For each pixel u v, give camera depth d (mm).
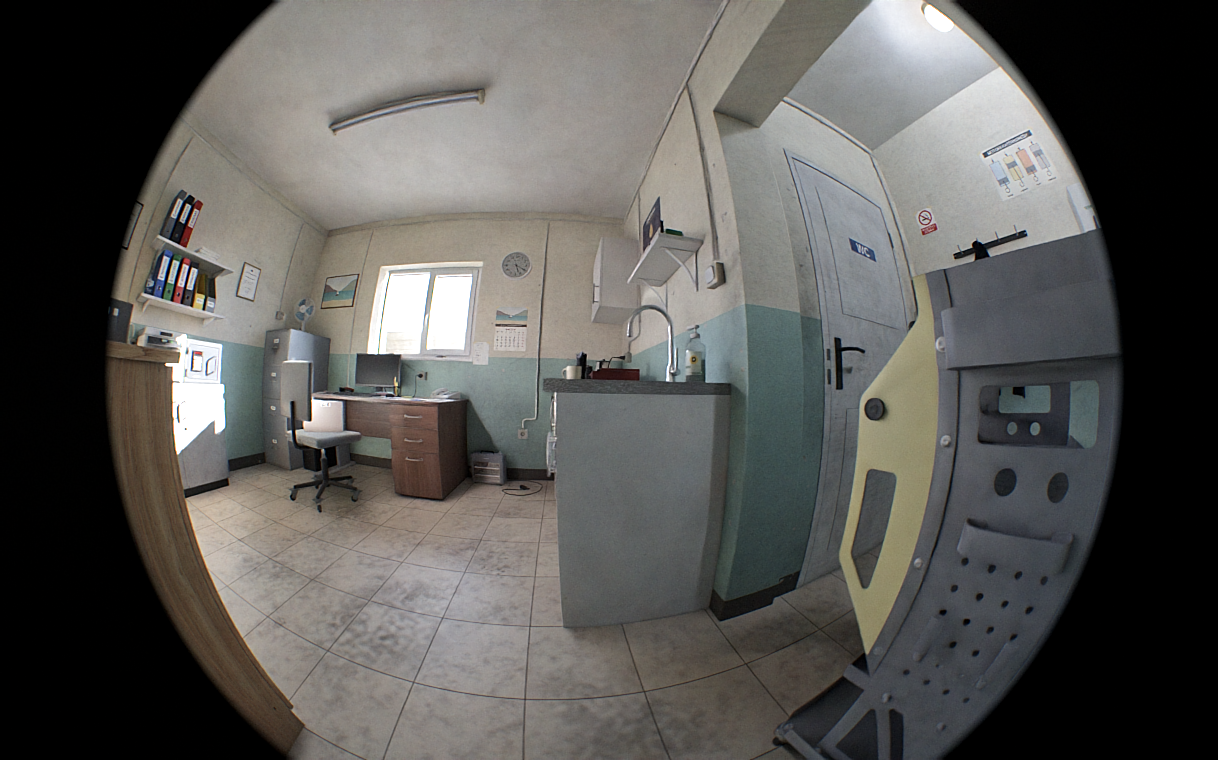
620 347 2749
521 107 1334
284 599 397
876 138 1090
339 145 1138
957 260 841
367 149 1314
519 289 2605
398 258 2383
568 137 1665
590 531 817
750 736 281
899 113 774
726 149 887
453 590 885
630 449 852
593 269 2741
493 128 1487
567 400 826
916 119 729
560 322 2660
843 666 408
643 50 930
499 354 2547
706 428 898
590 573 808
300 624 349
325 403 1409
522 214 2639
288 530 801
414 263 2417
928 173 849
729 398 918
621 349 2749
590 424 835
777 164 972
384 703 262
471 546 1270
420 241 2433
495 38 766
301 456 1693
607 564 819
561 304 2670
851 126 1097
